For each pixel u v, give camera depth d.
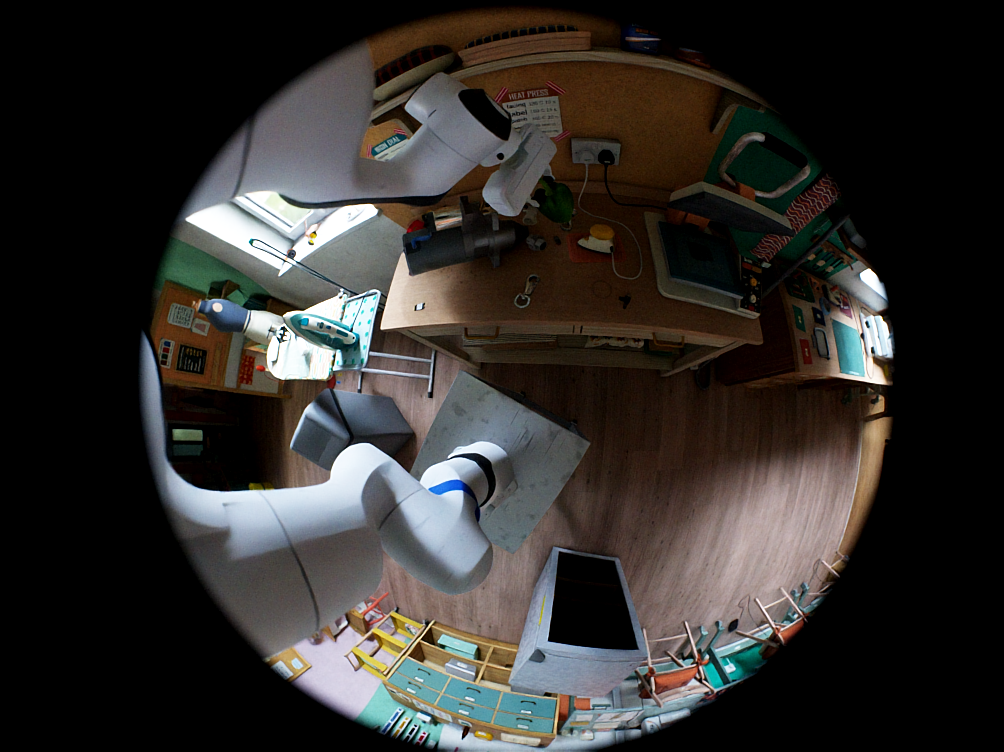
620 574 0.964
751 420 1.081
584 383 1.397
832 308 0.387
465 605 1.313
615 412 1.335
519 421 0.566
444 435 0.601
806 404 0.911
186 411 1.342
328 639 0.749
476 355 1.324
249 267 0.740
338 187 0.093
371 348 1.790
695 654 0.517
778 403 1.017
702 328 0.490
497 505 0.539
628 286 0.549
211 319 0.562
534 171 0.307
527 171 0.299
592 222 0.596
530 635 0.609
